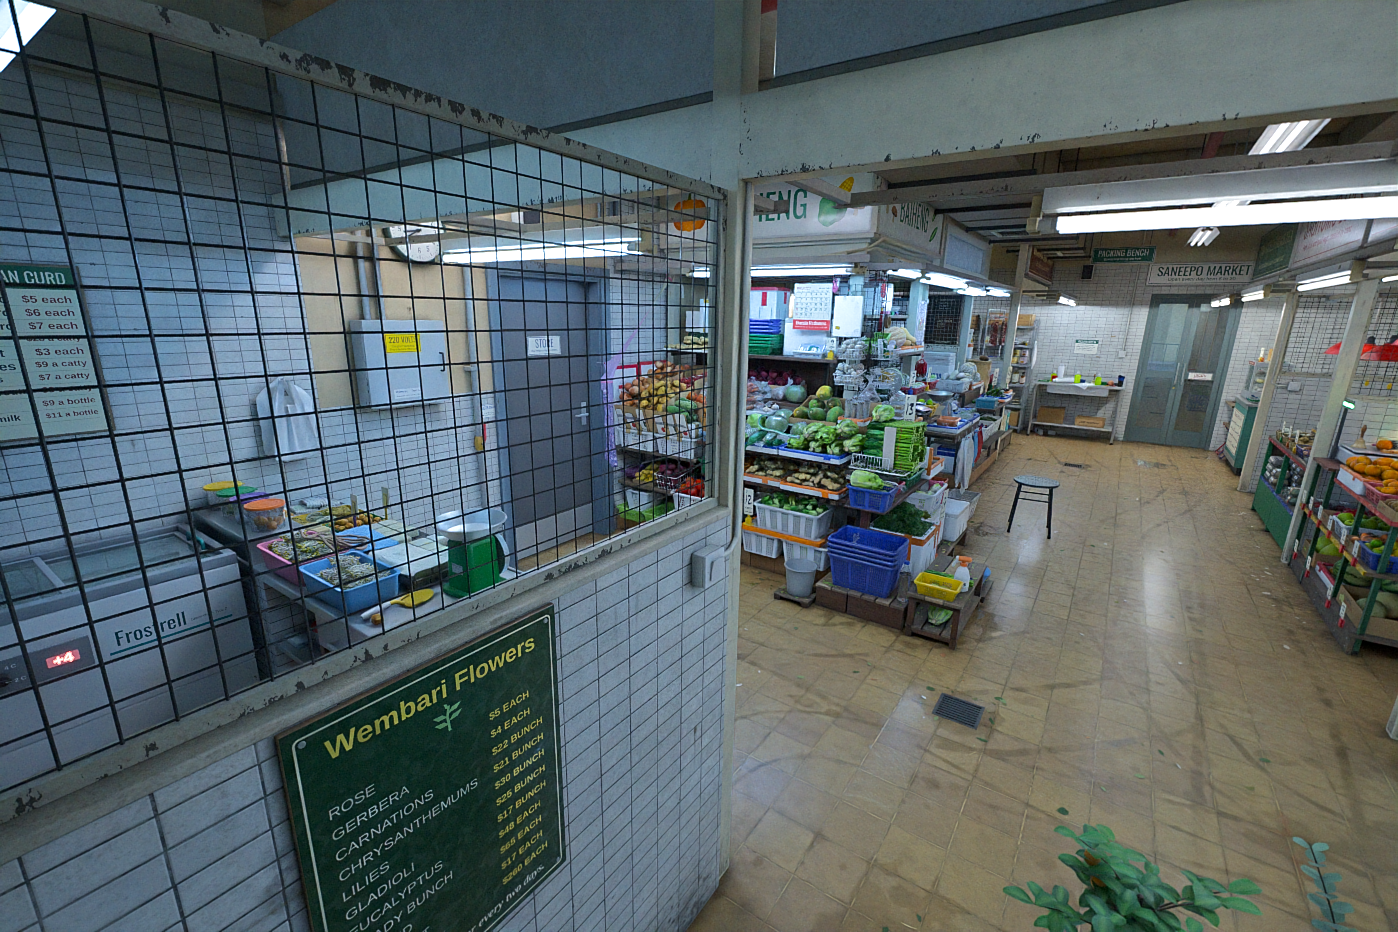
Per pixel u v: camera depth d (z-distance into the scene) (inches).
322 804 32.46
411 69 84.93
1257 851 84.17
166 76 93.57
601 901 56.42
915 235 186.58
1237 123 38.00
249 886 30.53
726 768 74.83
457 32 78.27
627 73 64.82
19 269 86.06
